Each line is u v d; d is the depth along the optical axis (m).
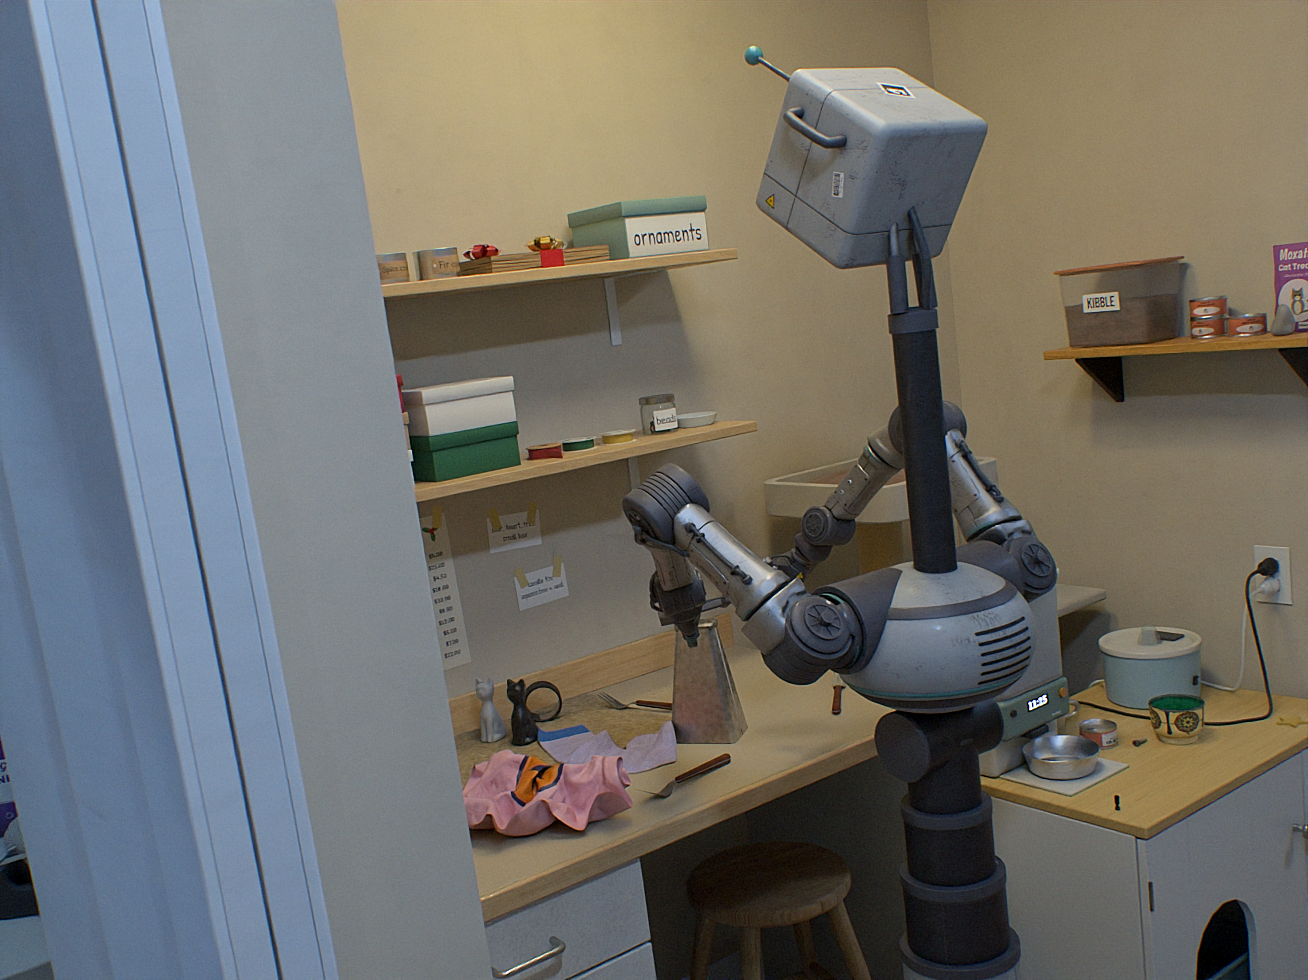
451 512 2.342
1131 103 2.626
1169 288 2.643
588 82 2.452
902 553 2.658
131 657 0.812
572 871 1.763
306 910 0.846
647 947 1.862
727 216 2.668
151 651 0.786
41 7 0.720
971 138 1.519
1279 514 2.559
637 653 2.589
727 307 2.684
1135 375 2.744
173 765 0.799
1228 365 2.578
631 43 2.503
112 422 0.756
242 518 0.804
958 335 3.090
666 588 1.786
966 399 3.110
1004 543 1.738
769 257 2.741
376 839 1.225
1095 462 2.864
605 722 2.322
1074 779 2.308
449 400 2.128
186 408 0.782
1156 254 2.650
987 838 1.667
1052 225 2.827
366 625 1.205
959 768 1.645
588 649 2.536
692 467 2.657
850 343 2.895
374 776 1.220
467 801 1.858
